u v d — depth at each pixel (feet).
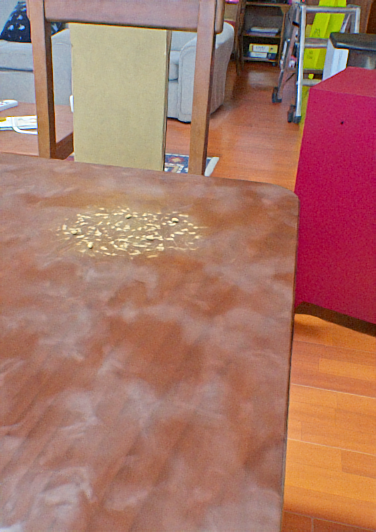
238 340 1.187
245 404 1.015
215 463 0.893
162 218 1.736
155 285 1.376
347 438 4.023
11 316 1.235
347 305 5.005
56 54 11.129
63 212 1.749
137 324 1.226
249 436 0.946
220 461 0.896
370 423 4.164
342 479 3.699
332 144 4.366
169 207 1.815
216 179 2.067
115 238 1.599
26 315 1.241
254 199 1.904
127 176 2.061
